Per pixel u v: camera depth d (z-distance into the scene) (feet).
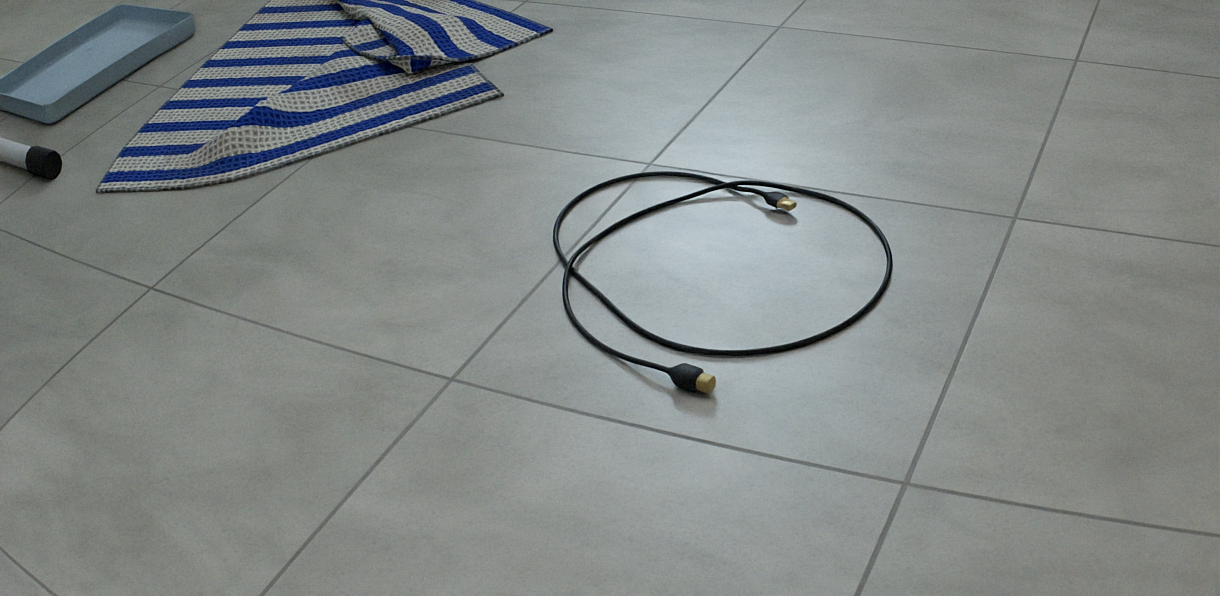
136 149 3.557
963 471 2.336
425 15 4.258
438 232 3.134
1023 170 3.367
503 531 2.194
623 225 3.156
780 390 2.568
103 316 2.760
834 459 2.377
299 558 2.094
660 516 2.239
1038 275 2.921
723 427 2.465
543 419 2.485
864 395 2.549
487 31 4.289
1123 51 4.054
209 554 2.074
